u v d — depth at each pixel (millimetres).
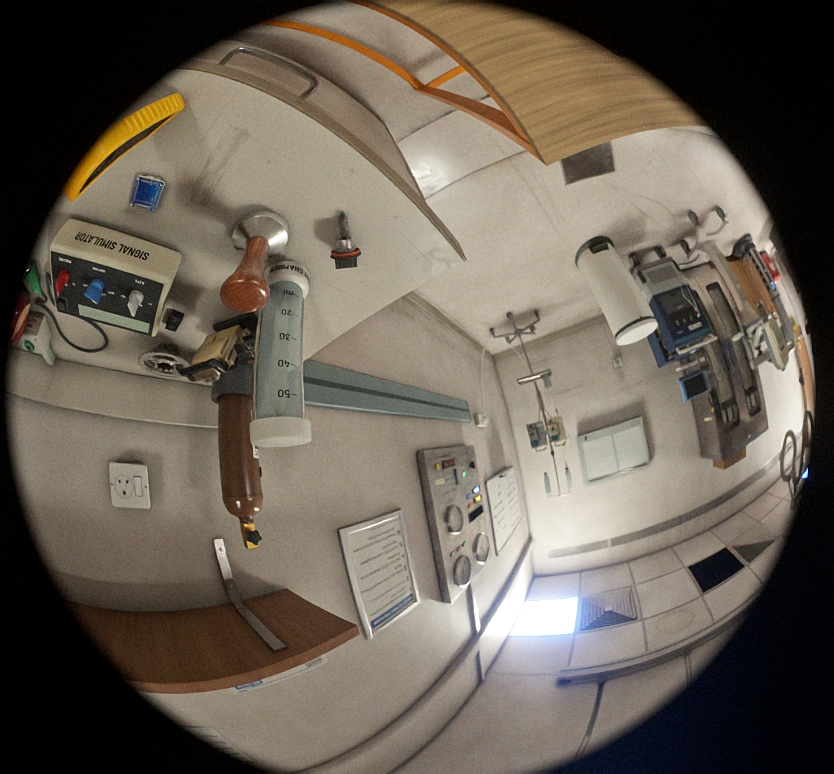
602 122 91
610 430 2059
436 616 853
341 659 454
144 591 178
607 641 752
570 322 2408
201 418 442
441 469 1172
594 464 2116
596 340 2300
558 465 2419
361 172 154
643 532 1648
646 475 1776
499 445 2231
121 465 240
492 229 1168
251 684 139
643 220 891
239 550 423
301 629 288
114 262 85
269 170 125
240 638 214
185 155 69
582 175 719
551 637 1128
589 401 2303
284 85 97
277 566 481
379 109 473
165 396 376
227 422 368
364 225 214
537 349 2722
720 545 655
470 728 413
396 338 1285
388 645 604
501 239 1246
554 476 2425
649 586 1041
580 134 123
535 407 2670
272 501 547
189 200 112
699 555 837
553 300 1951
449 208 1016
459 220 1098
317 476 687
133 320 157
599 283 1246
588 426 2279
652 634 501
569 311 2164
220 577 353
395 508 906
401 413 1092
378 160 155
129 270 105
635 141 360
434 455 1158
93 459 194
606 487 2045
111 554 152
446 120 541
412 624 733
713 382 1087
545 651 987
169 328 246
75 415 166
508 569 1678
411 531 933
